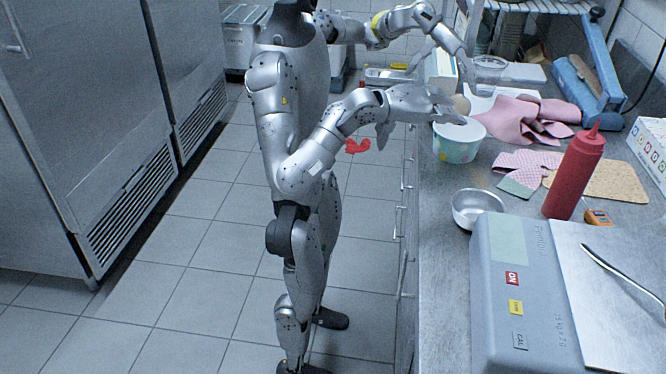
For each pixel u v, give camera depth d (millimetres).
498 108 1120
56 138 1309
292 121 758
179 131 2125
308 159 732
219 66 2466
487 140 1026
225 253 1910
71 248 1522
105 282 1773
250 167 2422
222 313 1665
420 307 650
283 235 1021
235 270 1834
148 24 1760
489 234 649
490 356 499
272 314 1665
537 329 522
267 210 2139
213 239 1976
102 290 1741
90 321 1628
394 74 3245
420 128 1065
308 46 840
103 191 1557
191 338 1579
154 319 1639
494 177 911
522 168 907
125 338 1574
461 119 810
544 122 1084
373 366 1505
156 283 1773
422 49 948
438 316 638
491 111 1130
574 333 519
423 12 914
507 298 558
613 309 537
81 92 1393
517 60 2152
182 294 1732
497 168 932
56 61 1276
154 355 1524
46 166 1291
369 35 1065
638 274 583
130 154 1697
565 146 1011
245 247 1940
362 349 1555
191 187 2273
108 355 1521
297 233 1020
